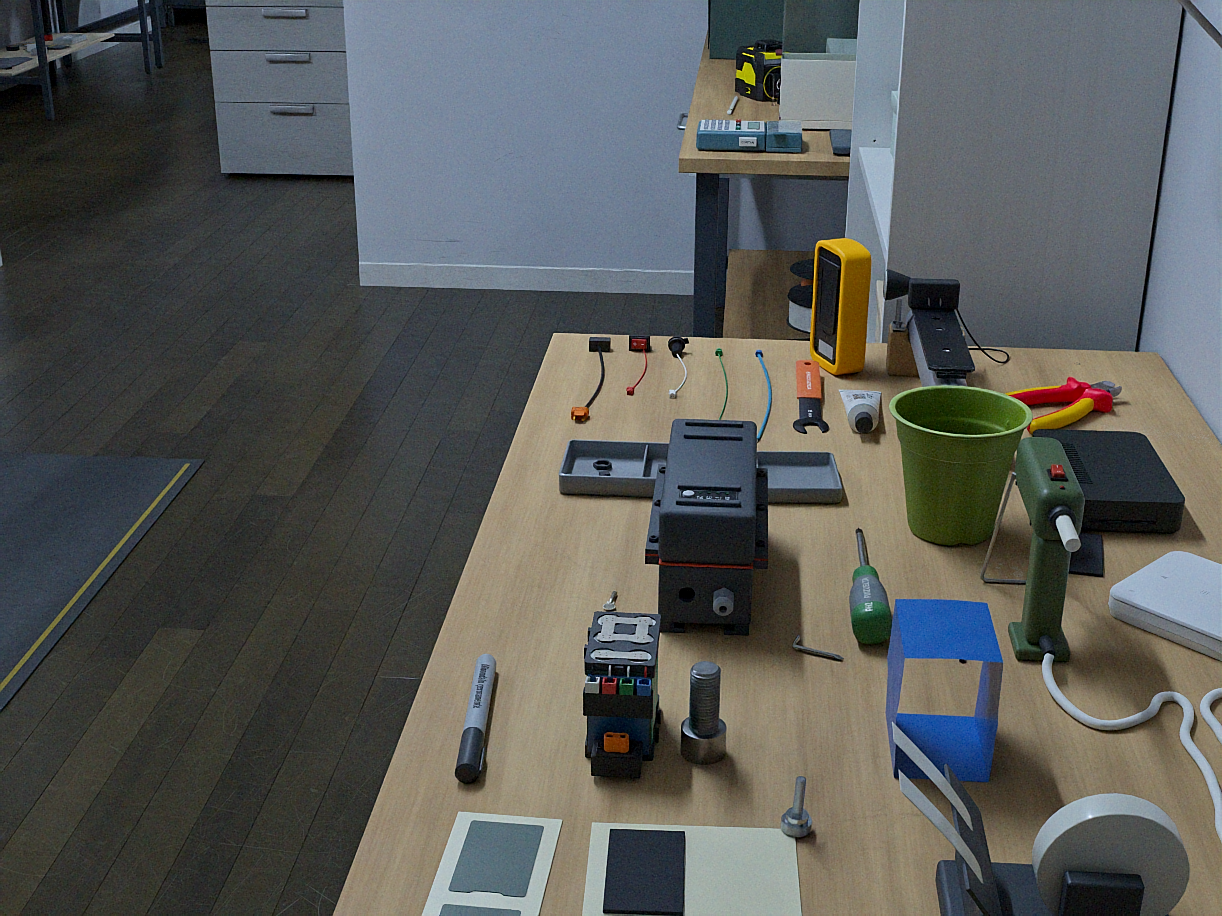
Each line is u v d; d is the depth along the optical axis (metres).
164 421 3.599
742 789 1.000
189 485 3.271
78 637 2.687
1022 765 1.025
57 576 2.885
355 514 3.144
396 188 4.455
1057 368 1.723
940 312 1.632
